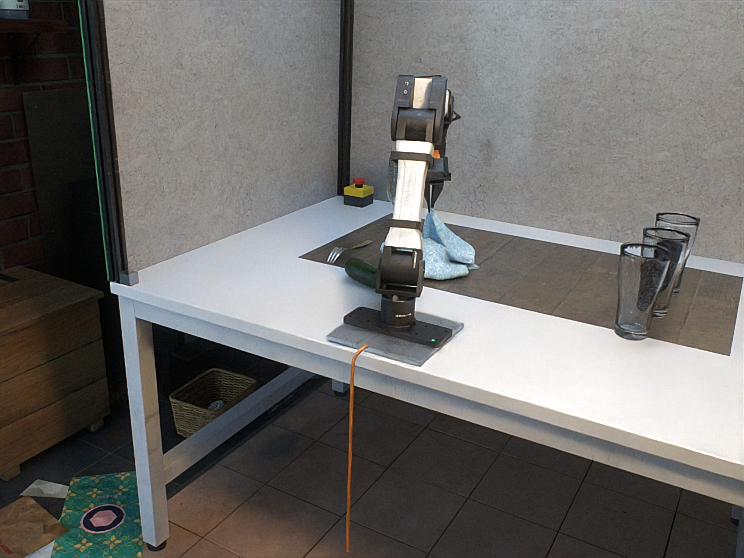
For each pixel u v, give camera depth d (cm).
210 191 173.5
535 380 116.6
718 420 106.9
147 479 167.5
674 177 179.1
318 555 176.5
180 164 162.5
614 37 176.2
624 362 123.9
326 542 180.9
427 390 120.0
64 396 209.4
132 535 180.4
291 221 198.0
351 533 184.3
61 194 243.3
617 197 187.5
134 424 163.5
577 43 180.9
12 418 195.3
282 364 268.8
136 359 156.0
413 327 129.5
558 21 181.5
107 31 137.7
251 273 158.4
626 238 189.5
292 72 193.0
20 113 227.1
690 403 111.4
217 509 191.2
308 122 204.7
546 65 186.3
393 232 126.7
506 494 201.6
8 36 217.1
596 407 109.2
